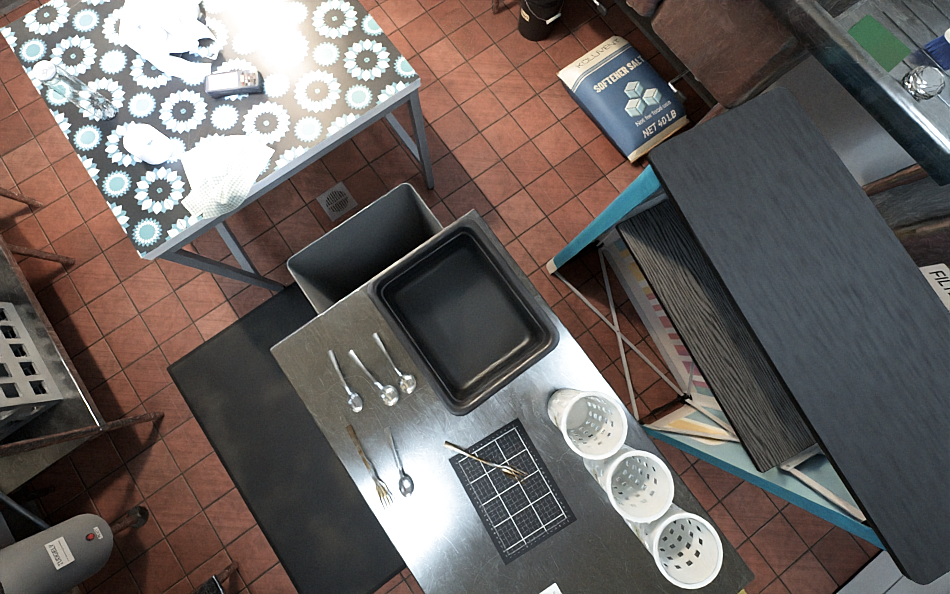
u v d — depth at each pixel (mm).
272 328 1594
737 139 689
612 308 1582
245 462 1509
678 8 1058
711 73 1090
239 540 1471
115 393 1556
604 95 1630
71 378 1291
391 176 1710
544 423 668
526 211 1686
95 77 995
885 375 623
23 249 1442
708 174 678
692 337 920
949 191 981
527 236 1668
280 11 1029
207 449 1523
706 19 1013
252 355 1576
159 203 941
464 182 1708
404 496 642
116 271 1637
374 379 664
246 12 1028
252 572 1453
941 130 738
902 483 597
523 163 1722
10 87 1772
